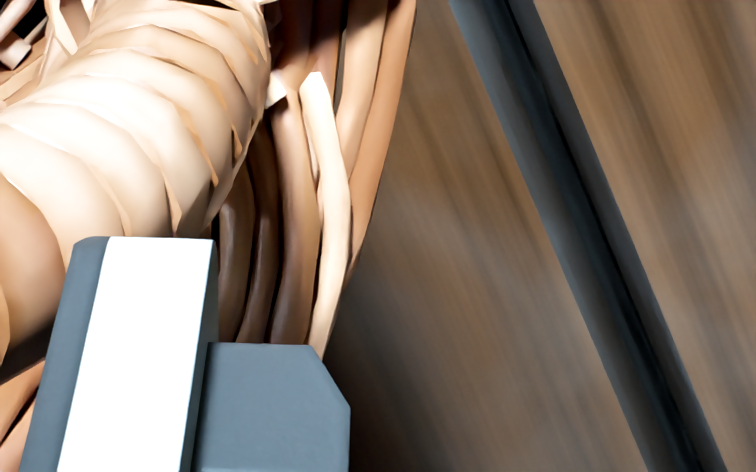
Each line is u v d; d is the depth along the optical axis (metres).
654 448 0.364
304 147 0.178
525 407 0.361
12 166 0.108
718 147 0.345
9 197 0.106
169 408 0.097
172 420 0.096
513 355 0.359
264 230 0.180
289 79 0.178
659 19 0.339
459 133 0.348
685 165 0.346
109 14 0.140
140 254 0.108
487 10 0.349
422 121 0.348
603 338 0.358
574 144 0.350
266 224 0.179
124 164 0.114
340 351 0.362
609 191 0.349
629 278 0.356
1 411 0.186
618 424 0.361
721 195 0.347
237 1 0.146
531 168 0.350
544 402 0.361
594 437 0.362
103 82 0.120
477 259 0.354
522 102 0.350
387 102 0.179
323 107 0.178
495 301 0.356
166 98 0.123
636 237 0.351
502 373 0.360
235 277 0.181
